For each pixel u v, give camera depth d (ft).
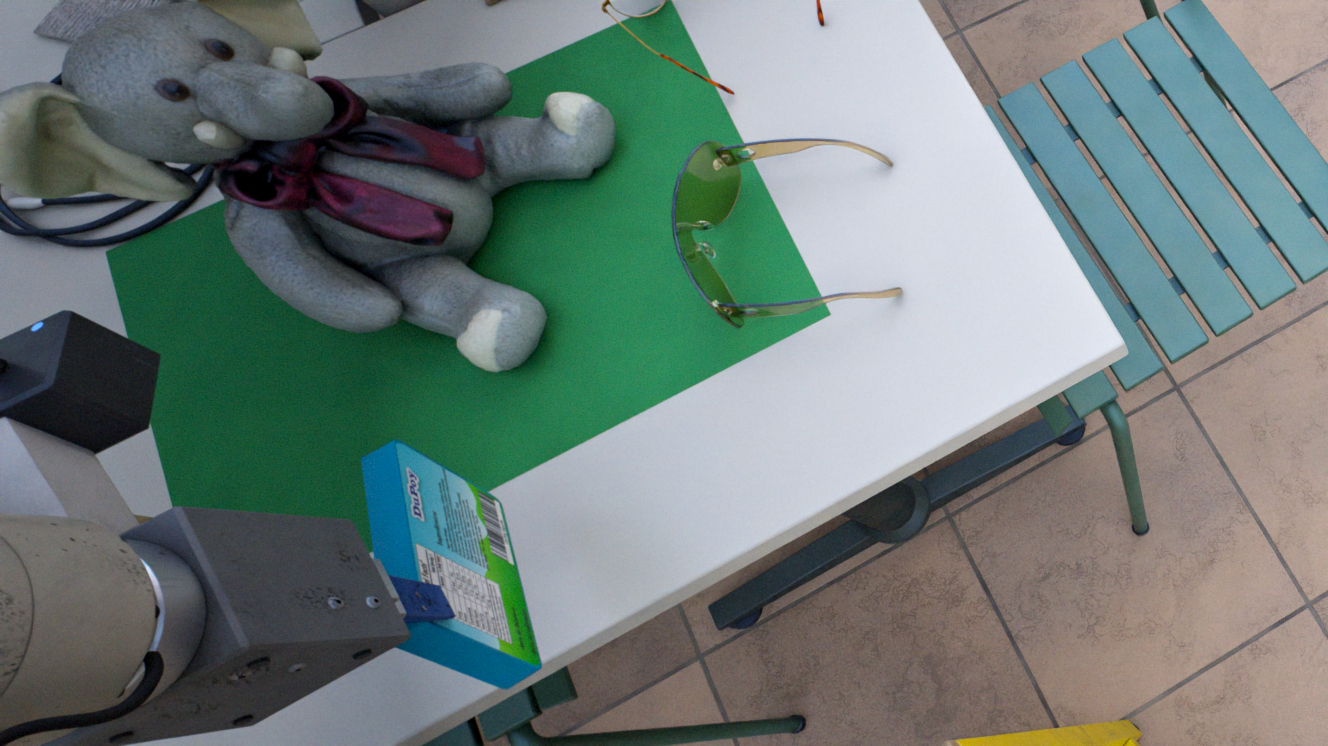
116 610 1.005
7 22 2.468
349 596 1.293
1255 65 5.349
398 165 2.033
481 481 2.098
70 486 1.114
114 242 2.266
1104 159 3.481
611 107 2.389
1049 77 3.588
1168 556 4.513
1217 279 3.335
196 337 2.201
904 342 2.199
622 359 2.185
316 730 1.942
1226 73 3.593
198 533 1.142
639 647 4.385
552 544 2.057
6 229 2.258
